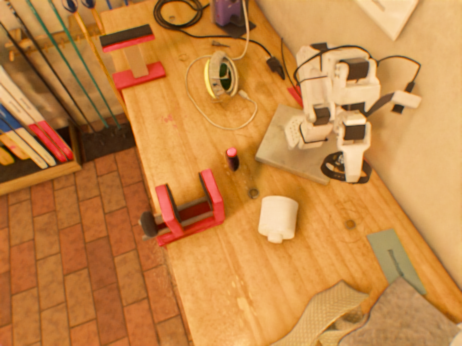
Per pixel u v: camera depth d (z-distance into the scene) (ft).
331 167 2.081
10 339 4.196
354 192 2.054
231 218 1.981
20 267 4.665
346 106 1.368
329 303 1.625
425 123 1.606
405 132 1.755
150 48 2.785
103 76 5.245
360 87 1.320
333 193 2.053
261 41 2.804
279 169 2.150
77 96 5.391
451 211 1.644
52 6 3.651
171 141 2.283
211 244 1.901
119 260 4.691
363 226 1.939
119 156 5.605
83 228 4.960
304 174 2.071
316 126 1.809
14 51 3.939
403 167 1.878
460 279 1.756
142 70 2.506
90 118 5.950
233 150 1.928
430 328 1.589
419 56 1.498
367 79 1.329
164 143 2.275
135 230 4.917
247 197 2.051
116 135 5.811
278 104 2.437
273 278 1.796
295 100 2.454
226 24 2.890
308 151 2.146
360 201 2.022
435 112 1.527
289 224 1.736
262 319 1.692
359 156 1.376
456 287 1.754
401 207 2.014
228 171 2.150
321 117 1.734
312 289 1.763
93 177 5.402
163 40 2.835
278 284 1.780
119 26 2.946
